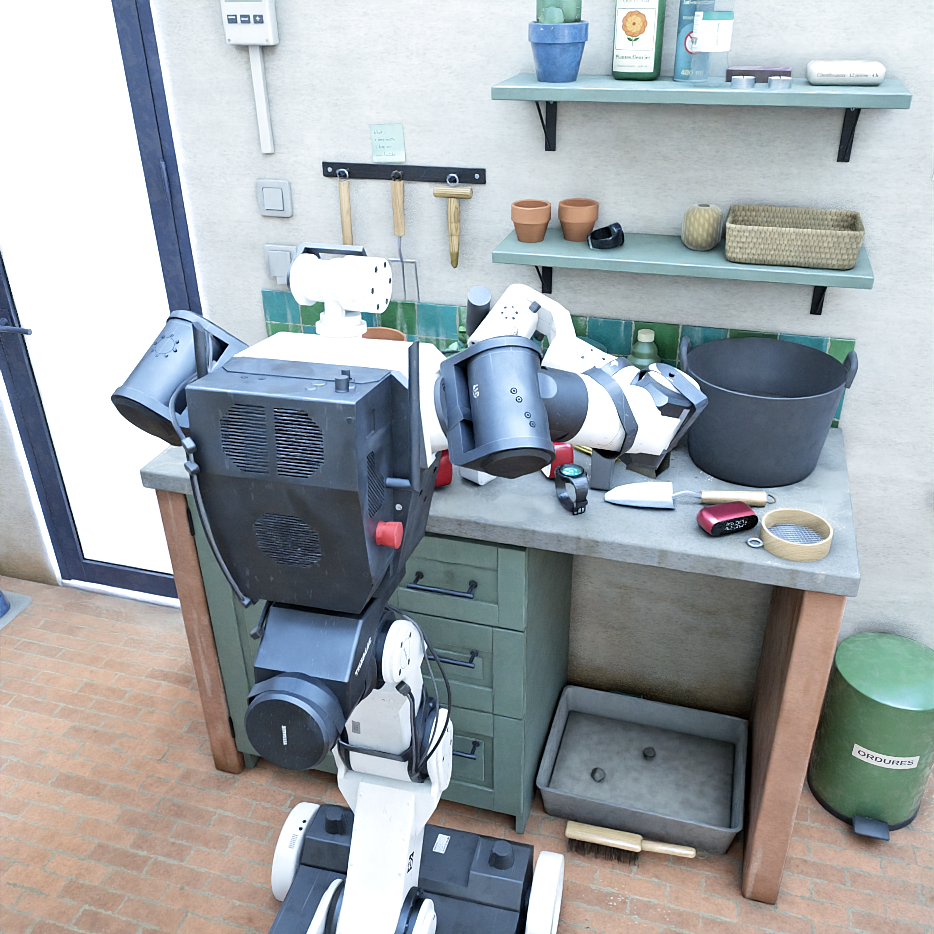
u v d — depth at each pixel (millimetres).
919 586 2053
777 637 1889
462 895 1746
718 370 1863
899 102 1442
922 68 1580
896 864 1995
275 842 2071
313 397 944
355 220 2028
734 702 2365
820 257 1608
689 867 1996
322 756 1091
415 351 988
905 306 1776
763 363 1860
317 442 957
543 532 1602
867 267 1627
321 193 2020
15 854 2054
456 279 2025
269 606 1171
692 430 1760
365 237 2040
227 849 2057
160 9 1927
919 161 1650
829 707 2055
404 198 1970
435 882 1762
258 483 996
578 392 1092
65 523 2803
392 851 1541
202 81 1976
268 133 1973
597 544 1580
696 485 1725
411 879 1586
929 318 1773
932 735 1938
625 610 2325
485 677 1856
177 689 2515
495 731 1913
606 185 1832
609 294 1938
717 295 1872
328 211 2036
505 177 1884
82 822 2128
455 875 1772
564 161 1833
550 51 1605
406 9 1782
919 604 2075
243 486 1005
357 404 936
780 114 1679
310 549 1039
